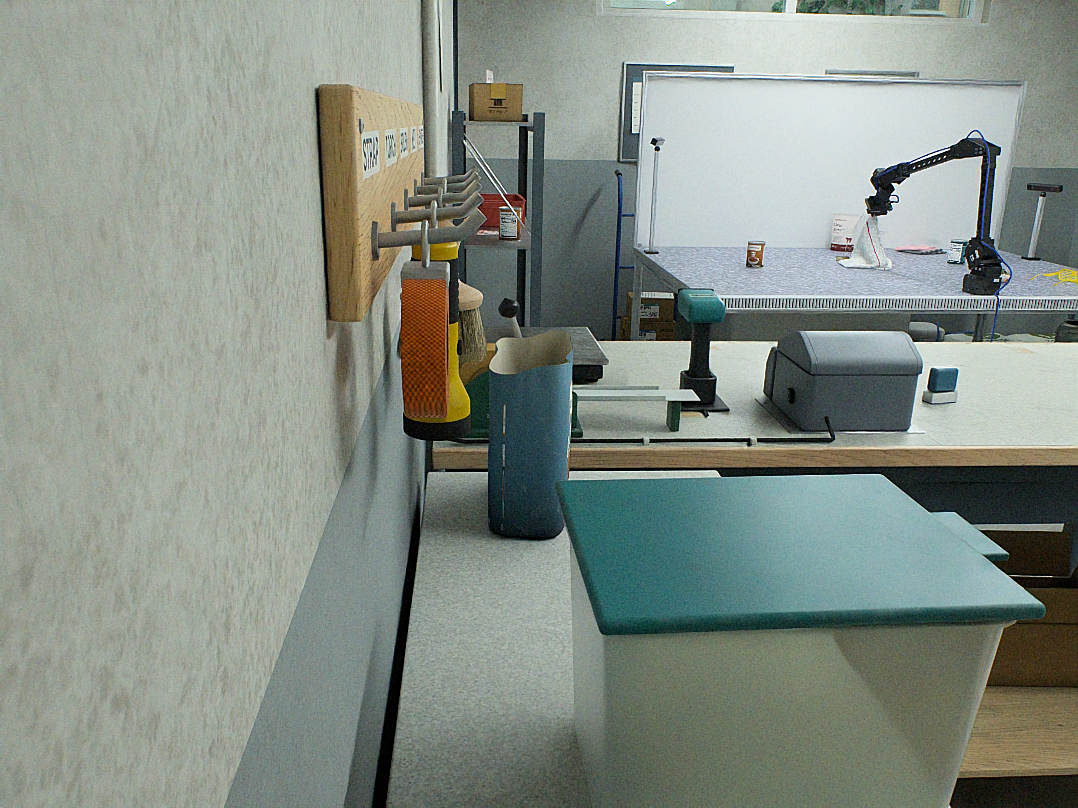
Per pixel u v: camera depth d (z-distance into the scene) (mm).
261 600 326
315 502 438
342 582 528
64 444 169
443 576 991
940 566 583
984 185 3282
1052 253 5375
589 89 4915
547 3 4766
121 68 197
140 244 208
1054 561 2149
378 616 728
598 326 5338
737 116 4288
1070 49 5011
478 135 4954
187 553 242
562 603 940
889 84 4299
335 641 501
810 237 4502
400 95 960
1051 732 1846
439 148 2090
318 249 448
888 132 4370
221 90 275
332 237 460
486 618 909
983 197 3313
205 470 258
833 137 4356
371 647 678
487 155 4990
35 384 158
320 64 455
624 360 1985
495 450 1047
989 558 608
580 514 649
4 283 147
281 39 362
